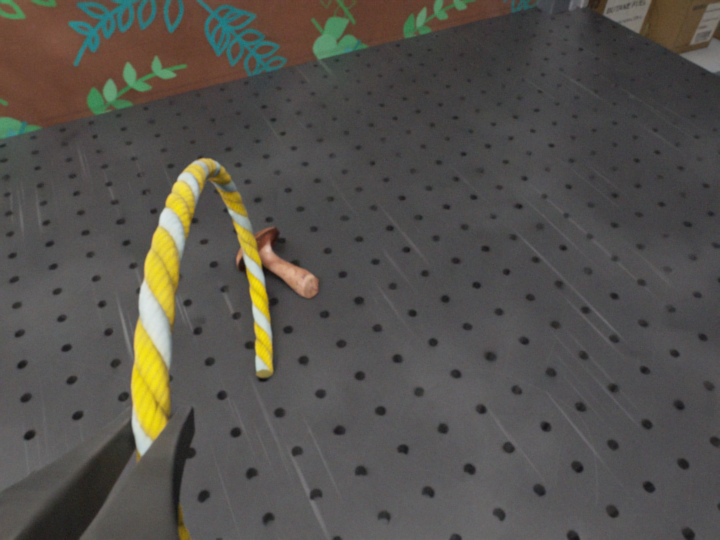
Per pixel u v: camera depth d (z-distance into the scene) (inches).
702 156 17.64
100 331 12.92
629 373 12.12
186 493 10.34
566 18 24.86
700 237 15.07
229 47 20.04
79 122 19.05
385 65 21.79
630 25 48.05
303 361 12.64
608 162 17.41
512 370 12.18
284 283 13.94
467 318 13.17
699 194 16.33
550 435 11.13
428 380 12.01
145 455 4.66
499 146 18.01
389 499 10.27
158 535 3.56
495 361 12.34
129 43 18.28
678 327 12.97
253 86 20.68
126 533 3.58
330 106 19.70
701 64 51.60
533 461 10.76
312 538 9.80
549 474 10.58
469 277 14.07
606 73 21.37
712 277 14.06
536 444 11.00
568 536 10.15
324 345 12.65
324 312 13.39
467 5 23.82
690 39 52.01
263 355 12.01
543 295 13.66
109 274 14.16
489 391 11.82
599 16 25.03
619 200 16.14
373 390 11.85
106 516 3.76
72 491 4.27
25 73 17.38
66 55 17.60
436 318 13.18
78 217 15.67
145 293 5.73
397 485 10.45
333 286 13.87
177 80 19.96
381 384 11.95
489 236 15.10
